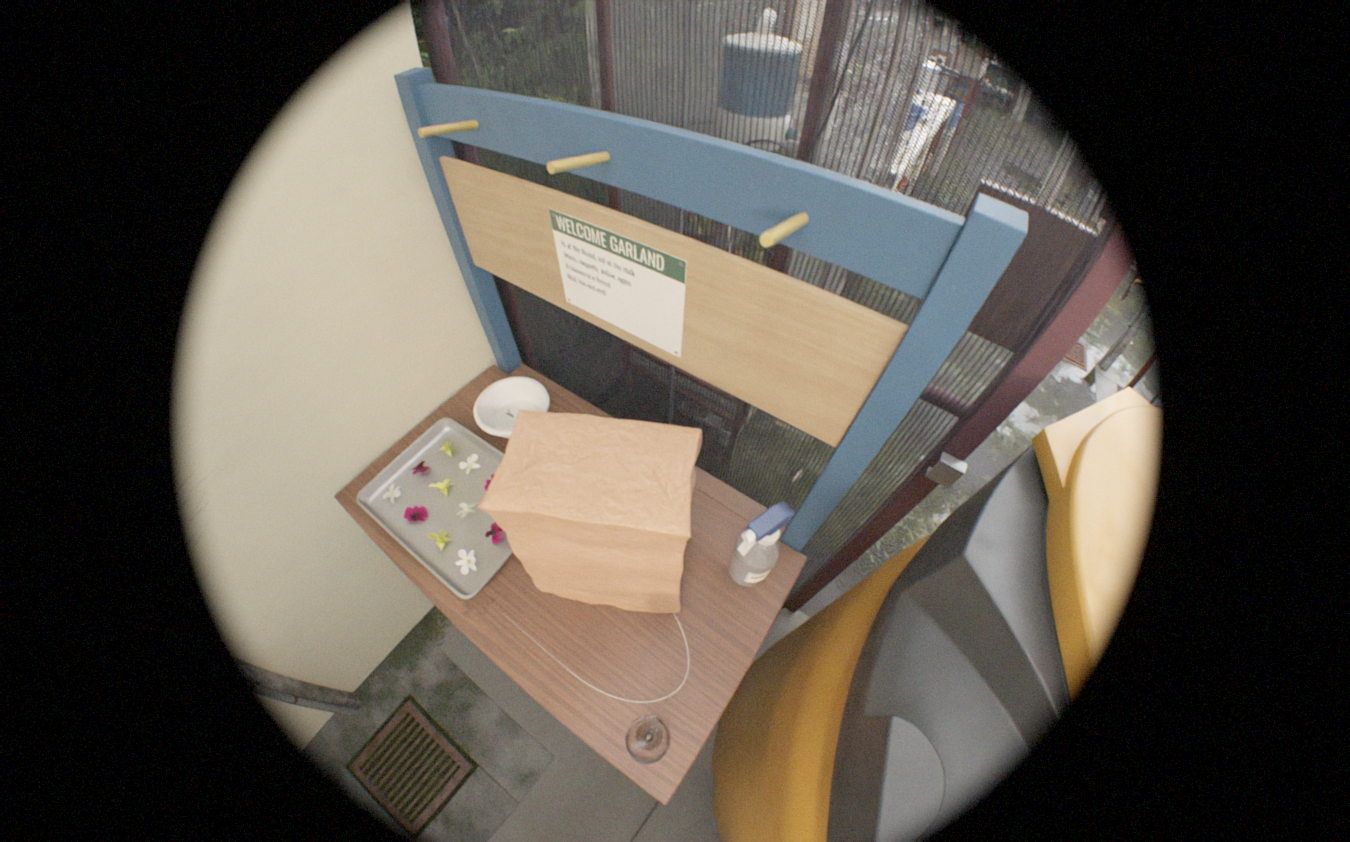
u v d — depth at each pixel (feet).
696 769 3.845
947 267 1.143
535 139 1.755
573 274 2.246
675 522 1.611
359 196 2.199
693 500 2.951
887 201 1.159
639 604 2.426
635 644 2.399
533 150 1.806
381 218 2.372
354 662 3.926
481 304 3.056
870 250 1.286
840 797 1.215
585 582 2.239
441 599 2.511
